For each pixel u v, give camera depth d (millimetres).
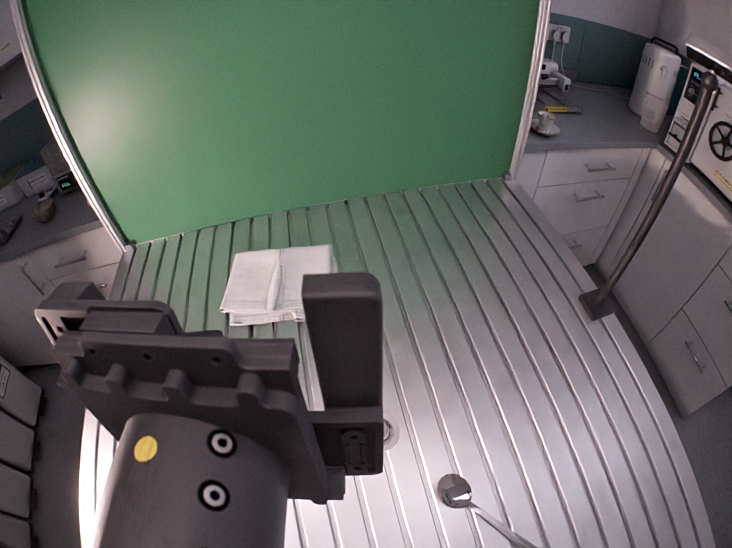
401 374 543
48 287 1009
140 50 465
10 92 861
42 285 979
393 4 522
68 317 85
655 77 1094
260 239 762
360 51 583
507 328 587
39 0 296
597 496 372
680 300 1136
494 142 799
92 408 81
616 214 1430
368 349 99
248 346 81
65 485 1020
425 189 857
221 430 81
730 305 850
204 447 75
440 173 840
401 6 527
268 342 83
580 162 1142
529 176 1150
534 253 702
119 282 693
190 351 72
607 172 1207
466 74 654
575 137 1068
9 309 1017
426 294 647
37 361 1329
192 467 69
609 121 1193
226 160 688
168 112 573
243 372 76
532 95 692
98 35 409
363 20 537
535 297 627
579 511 363
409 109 696
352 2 507
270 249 716
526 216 781
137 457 67
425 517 392
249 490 74
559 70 1447
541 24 562
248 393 72
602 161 1157
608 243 1597
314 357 101
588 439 437
